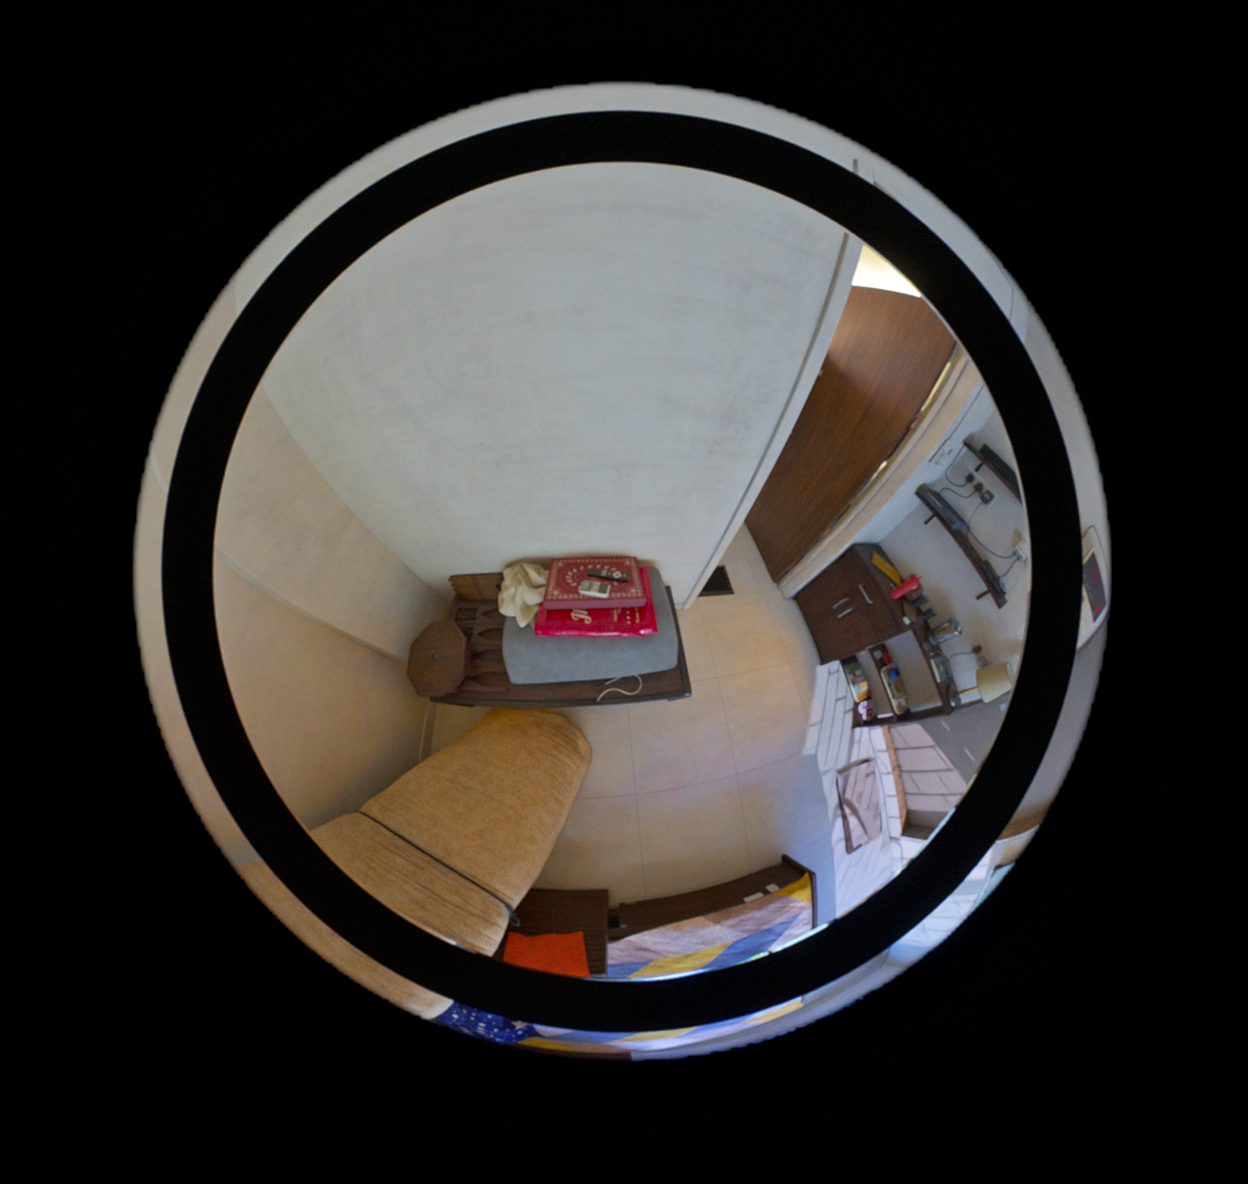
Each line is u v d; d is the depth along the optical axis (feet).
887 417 2.249
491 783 2.235
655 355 1.410
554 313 1.109
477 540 2.915
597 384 1.573
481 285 0.857
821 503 4.026
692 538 3.299
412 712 3.123
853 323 2.135
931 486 2.361
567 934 1.163
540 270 0.860
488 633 3.500
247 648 0.788
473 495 2.311
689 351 1.382
